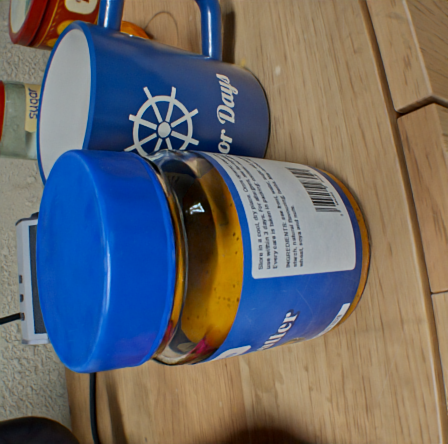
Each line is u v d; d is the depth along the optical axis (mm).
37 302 347
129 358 135
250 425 242
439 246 163
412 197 177
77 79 236
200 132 205
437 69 176
